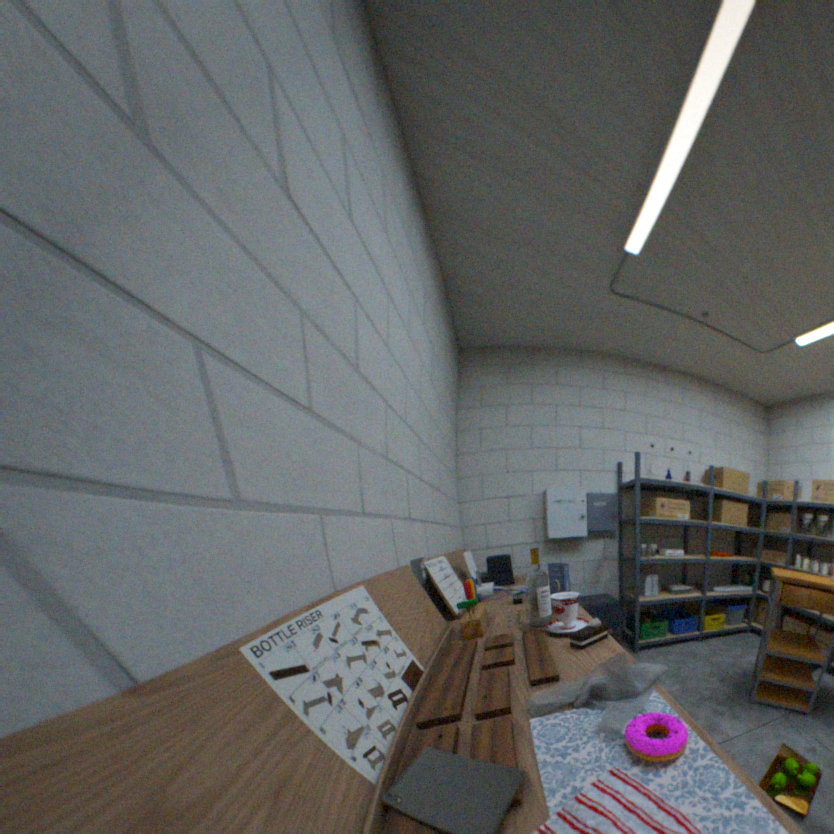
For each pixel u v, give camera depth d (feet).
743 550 10.662
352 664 1.189
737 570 10.859
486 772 1.171
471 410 4.774
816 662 5.422
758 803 1.114
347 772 0.845
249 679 0.465
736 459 8.518
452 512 5.264
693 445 7.724
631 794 1.163
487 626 3.293
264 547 0.572
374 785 0.979
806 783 4.114
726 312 2.940
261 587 0.588
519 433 5.706
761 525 8.771
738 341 3.922
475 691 1.945
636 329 3.911
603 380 5.608
